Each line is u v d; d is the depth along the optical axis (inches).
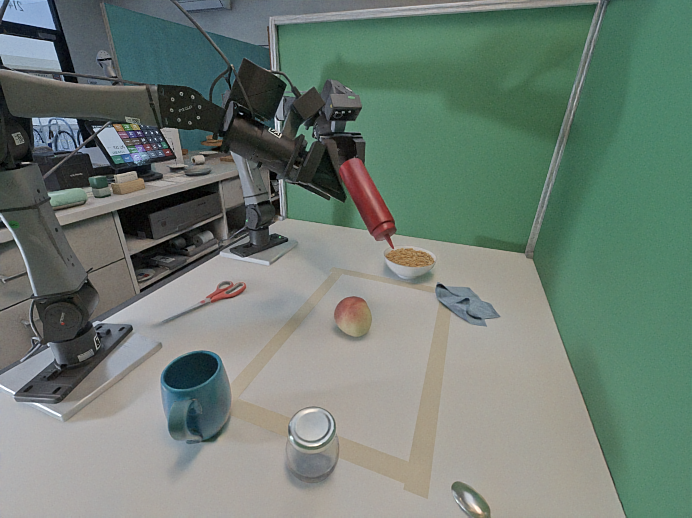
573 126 34.66
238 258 39.65
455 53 37.21
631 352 17.36
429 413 20.41
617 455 16.95
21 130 17.58
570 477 17.03
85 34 199.81
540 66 34.98
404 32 38.18
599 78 29.55
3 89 15.37
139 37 77.42
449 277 36.73
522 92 36.42
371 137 44.30
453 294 33.27
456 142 40.80
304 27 41.85
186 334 26.87
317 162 19.66
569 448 18.49
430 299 32.47
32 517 14.94
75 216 40.84
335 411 20.41
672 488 13.05
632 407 16.45
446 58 37.71
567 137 35.94
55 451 17.75
